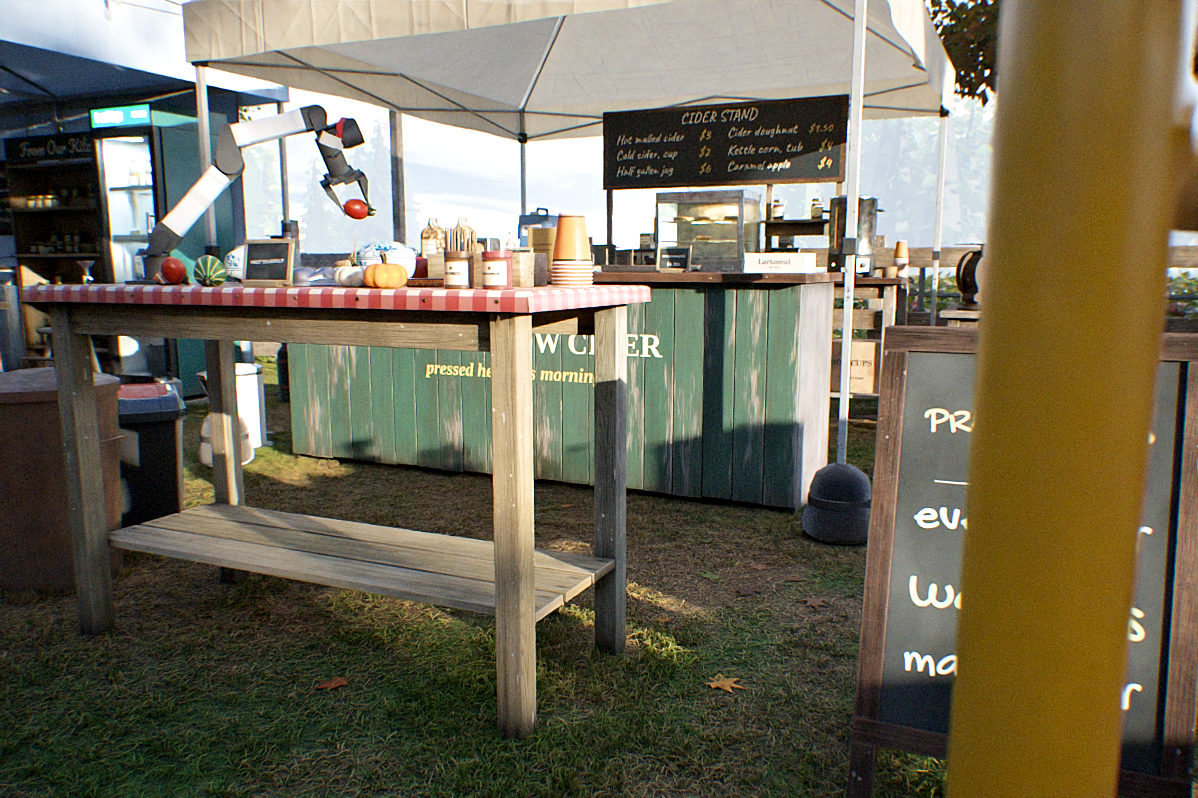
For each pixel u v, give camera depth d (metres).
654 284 3.658
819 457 3.926
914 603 1.576
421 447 4.251
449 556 2.257
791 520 3.480
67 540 2.685
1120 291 0.404
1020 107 0.415
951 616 1.551
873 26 5.361
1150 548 1.441
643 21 5.607
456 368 4.107
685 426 3.692
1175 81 0.394
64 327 2.260
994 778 0.459
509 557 1.814
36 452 2.601
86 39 4.963
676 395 3.689
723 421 3.622
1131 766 1.430
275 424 5.586
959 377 1.574
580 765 1.735
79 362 2.293
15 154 6.956
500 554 1.822
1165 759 1.408
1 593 2.674
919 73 5.638
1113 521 0.423
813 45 5.552
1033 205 0.413
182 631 2.423
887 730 1.573
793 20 5.388
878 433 1.617
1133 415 0.417
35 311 7.284
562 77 6.365
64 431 2.318
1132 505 0.427
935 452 1.581
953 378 1.578
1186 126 0.400
